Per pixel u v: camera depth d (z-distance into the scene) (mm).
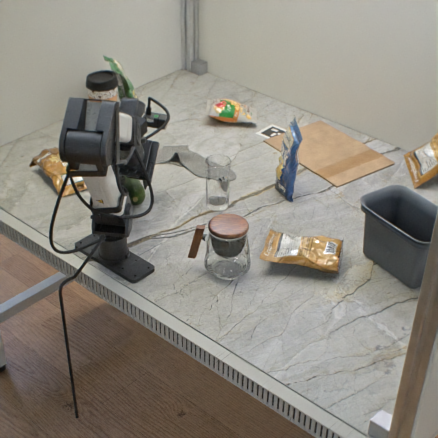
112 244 1778
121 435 2373
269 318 1686
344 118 2327
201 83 2552
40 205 2009
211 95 2487
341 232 1928
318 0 2201
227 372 1606
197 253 1859
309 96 2377
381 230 1766
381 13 2089
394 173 2138
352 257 1852
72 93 2342
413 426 1352
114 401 2477
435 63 2050
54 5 2162
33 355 2631
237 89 2520
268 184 2092
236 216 1758
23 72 2183
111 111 1522
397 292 1755
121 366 2595
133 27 2403
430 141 2093
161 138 2276
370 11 2108
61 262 1857
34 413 2437
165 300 1729
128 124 1711
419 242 1661
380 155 2200
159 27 2481
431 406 1358
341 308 1713
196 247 1780
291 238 1833
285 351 1610
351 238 1909
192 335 1649
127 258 1824
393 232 1713
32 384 2530
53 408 2453
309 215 1983
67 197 2038
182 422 2414
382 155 2200
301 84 2377
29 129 2284
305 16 2255
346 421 1469
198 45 2586
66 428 2393
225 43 2506
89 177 1589
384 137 2263
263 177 2118
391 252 1766
